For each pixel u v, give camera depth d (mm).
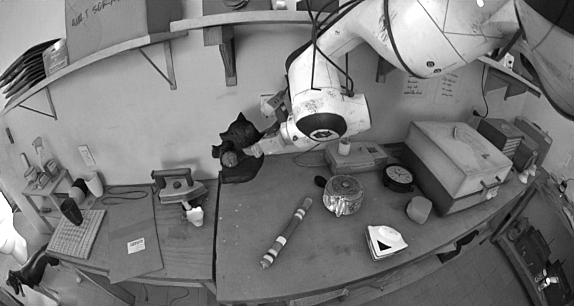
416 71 176
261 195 660
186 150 775
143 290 960
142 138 701
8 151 416
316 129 343
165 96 637
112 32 282
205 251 575
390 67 652
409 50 157
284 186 697
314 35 309
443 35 123
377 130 894
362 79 742
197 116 707
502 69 426
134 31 299
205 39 321
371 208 611
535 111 931
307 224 567
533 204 970
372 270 436
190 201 749
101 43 285
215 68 626
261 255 482
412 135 698
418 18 129
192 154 790
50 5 237
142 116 653
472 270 1019
